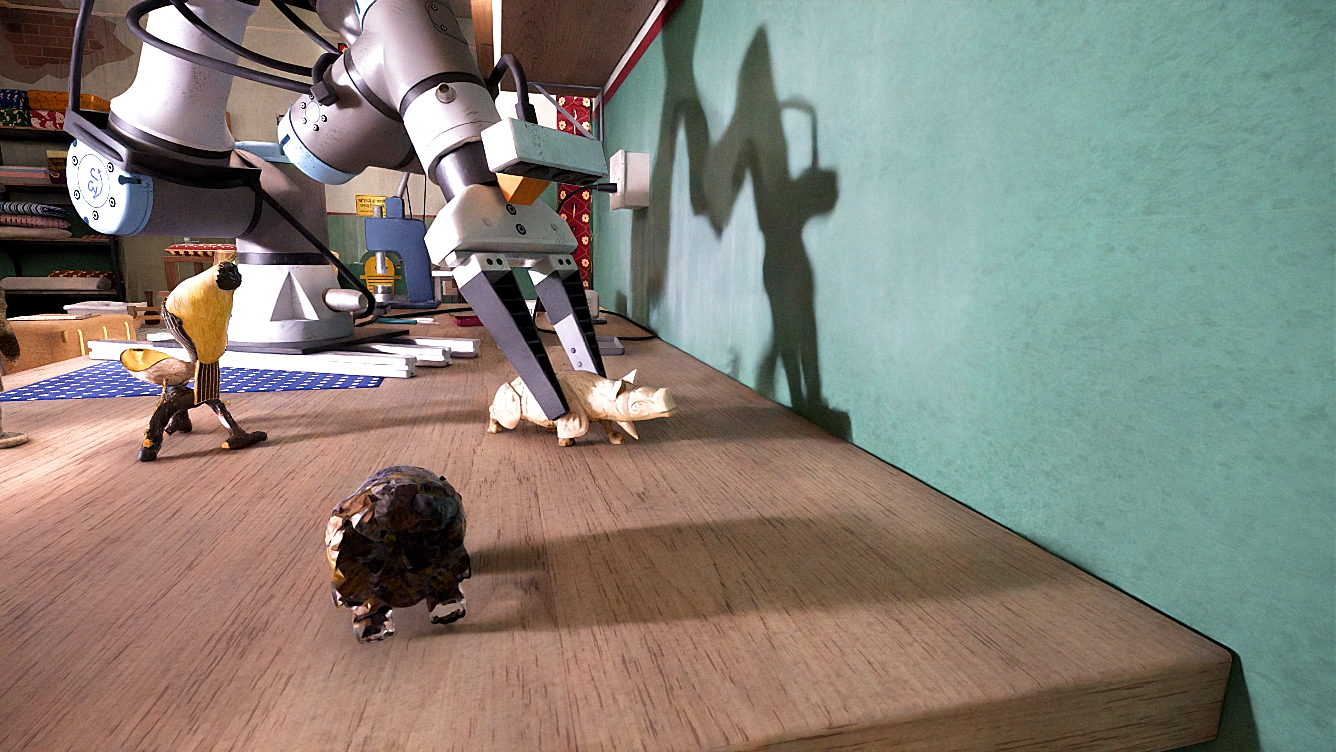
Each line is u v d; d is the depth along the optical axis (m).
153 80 0.544
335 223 6.359
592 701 0.186
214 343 0.399
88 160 0.558
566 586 0.249
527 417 0.436
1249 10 0.207
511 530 0.298
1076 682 0.199
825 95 0.474
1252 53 0.207
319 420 0.482
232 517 0.307
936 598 0.245
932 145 0.359
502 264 0.415
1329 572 0.191
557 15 0.996
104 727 0.172
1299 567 0.198
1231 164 0.213
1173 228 0.232
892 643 0.216
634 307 1.173
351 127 0.470
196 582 0.247
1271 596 0.206
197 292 0.383
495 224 0.417
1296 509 0.199
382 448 0.417
